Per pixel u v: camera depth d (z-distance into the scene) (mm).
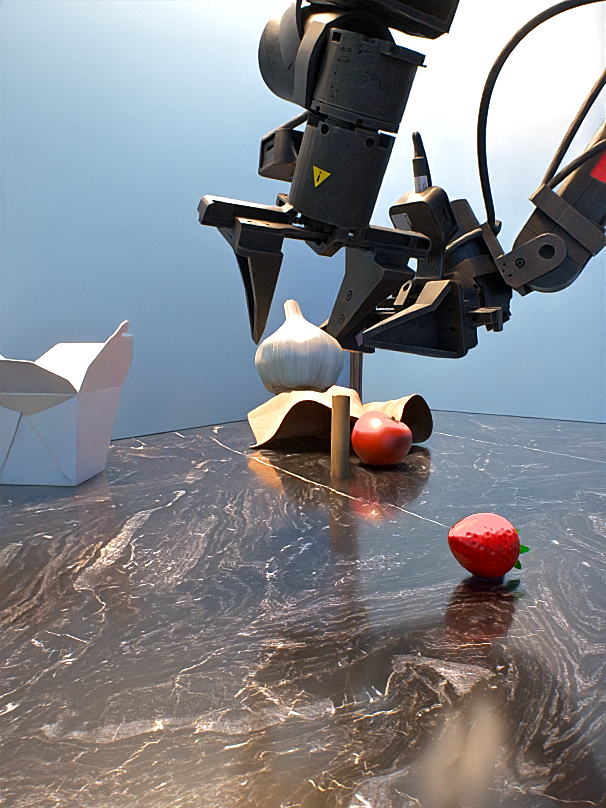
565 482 571
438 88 1118
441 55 1109
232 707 215
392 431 608
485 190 506
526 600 307
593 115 968
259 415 780
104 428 587
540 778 179
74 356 634
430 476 594
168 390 859
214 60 883
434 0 334
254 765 185
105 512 458
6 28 629
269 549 382
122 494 513
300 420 795
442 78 1112
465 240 538
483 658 250
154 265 822
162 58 804
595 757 188
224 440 797
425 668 242
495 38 1048
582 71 971
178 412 878
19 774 178
